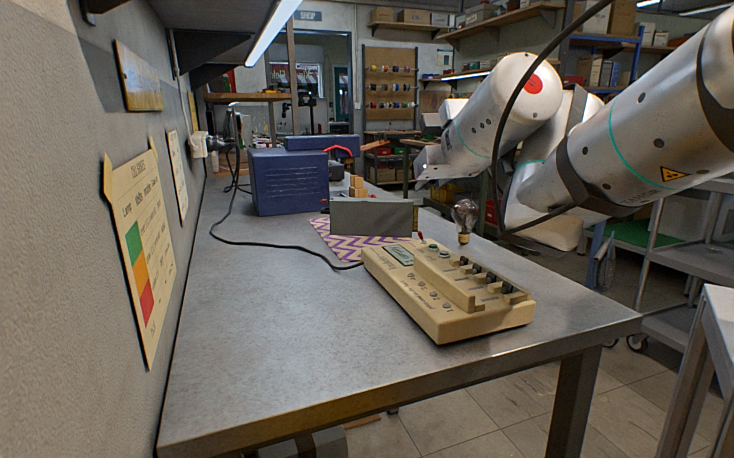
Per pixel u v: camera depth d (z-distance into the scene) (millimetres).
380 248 736
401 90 5587
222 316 576
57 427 195
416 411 1527
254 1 692
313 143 1183
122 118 404
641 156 314
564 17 2587
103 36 371
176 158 778
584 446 1363
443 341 489
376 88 5448
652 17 3655
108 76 371
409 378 441
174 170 725
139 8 593
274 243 890
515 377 1715
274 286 673
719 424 481
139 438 324
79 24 306
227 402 407
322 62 8884
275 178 1089
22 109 200
